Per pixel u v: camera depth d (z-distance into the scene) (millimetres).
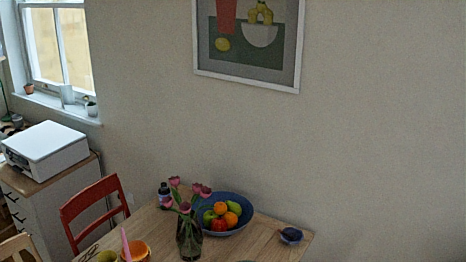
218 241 1557
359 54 1225
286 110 1471
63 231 2146
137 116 1977
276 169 1613
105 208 2440
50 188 1997
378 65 1203
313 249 1679
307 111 1422
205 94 1663
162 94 1809
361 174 1398
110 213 1839
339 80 1302
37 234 2042
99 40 1910
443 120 1147
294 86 1386
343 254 1595
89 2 1841
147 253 1394
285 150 1549
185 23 1567
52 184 2004
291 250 1503
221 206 1595
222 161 1768
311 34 1291
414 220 1342
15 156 1969
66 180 2091
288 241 1503
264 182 1679
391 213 1388
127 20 1743
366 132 1322
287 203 1655
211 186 1878
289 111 1466
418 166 1257
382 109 1255
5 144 2029
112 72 1951
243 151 1674
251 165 1681
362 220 1474
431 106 1153
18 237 1387
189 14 1537
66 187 2102
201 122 1742
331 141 1416
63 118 2420
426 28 1068
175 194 1413
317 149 1463
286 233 1541
